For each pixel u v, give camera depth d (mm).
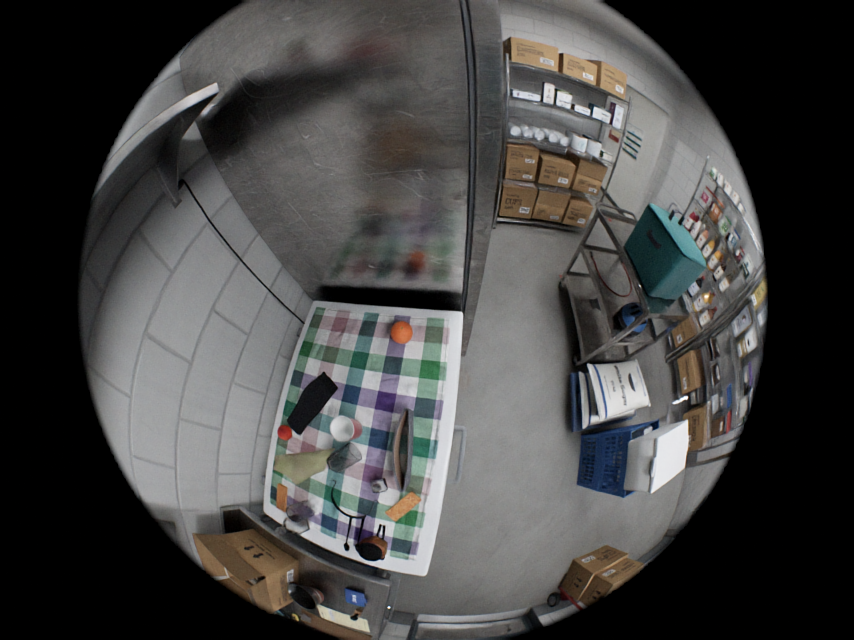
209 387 425
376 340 746
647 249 628
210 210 408
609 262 1174
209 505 201
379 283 779
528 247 2045
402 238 575
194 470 233
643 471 345
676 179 874
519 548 639
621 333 790
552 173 1541
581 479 818
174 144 126
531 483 946
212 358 458
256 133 296
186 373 340
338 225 557
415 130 321
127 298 136
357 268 719
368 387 656
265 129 293
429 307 875
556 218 1975
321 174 417
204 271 429
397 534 372
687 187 726
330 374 690
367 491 463
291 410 620
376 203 484
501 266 1941
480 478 1037
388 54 188
